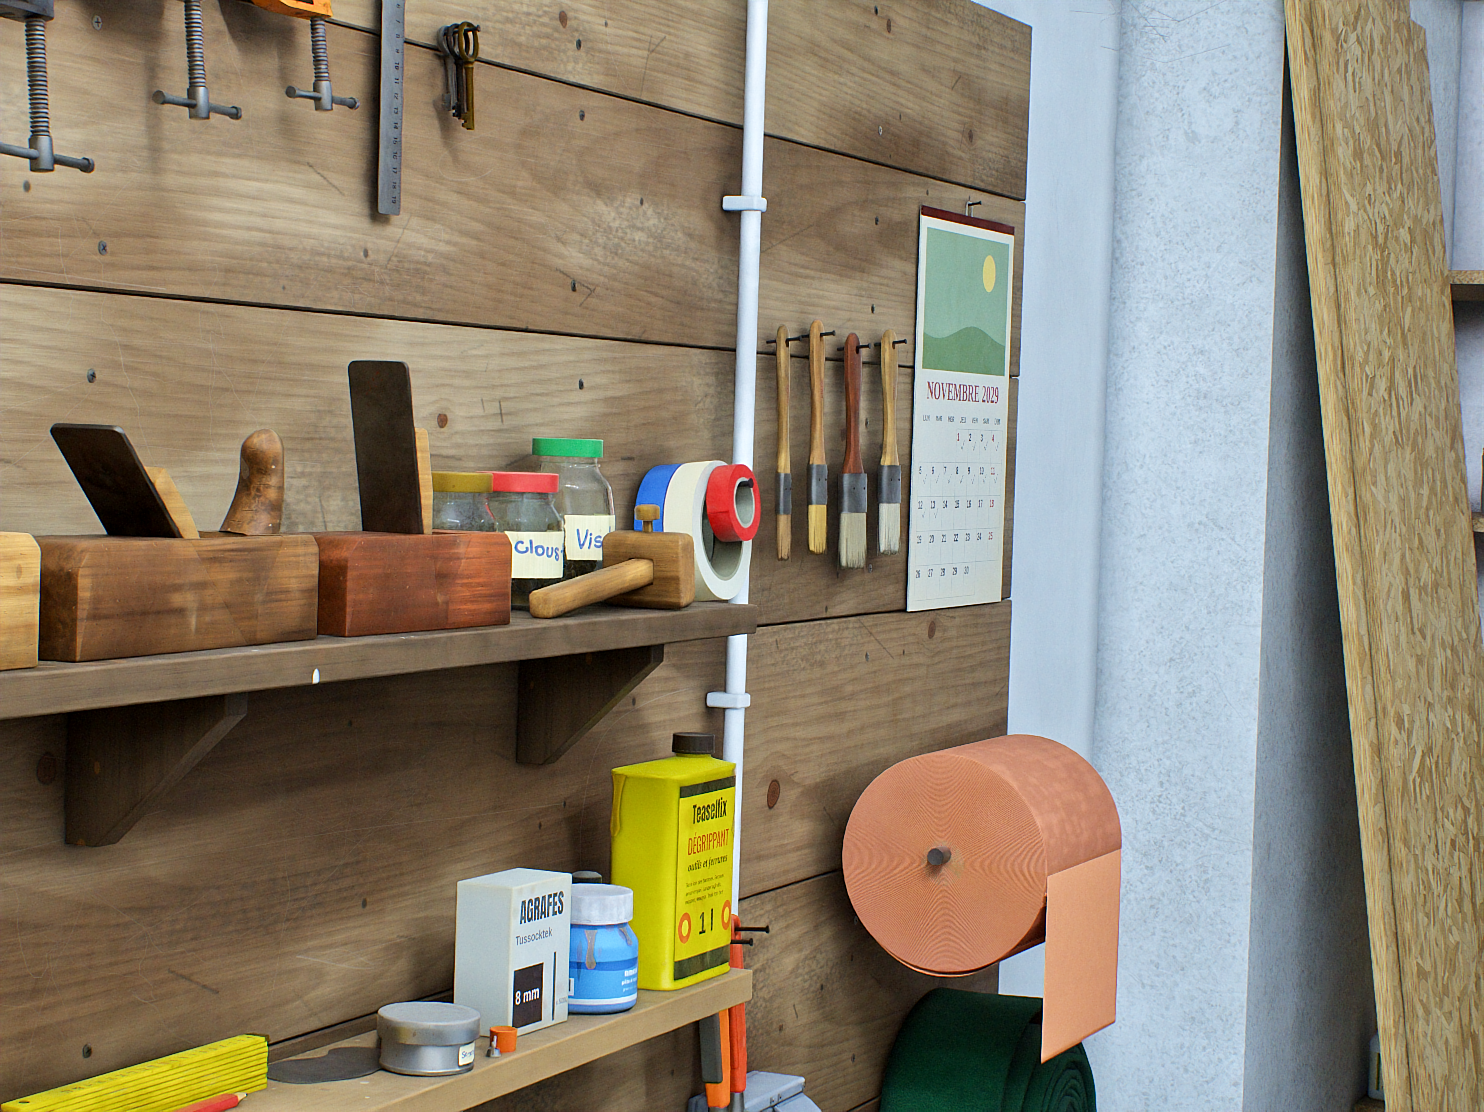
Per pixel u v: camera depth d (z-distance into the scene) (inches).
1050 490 133.22
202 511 72.27
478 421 84.36
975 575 121.80
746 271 98.09
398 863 81.38
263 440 67.41
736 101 99.13
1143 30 138.98
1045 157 130.53
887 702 113.98
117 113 68.48
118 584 61.14
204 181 71.72
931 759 106.30
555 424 88.56
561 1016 82.18
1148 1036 139.87
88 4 67.32
